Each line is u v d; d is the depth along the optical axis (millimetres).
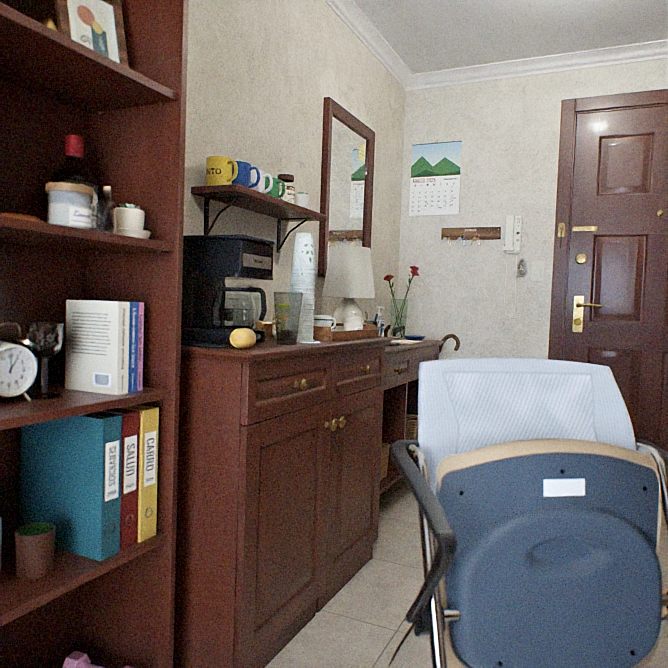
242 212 2087
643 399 3103
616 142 3128
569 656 1050
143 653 1426
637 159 3087
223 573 1446
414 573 2192
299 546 1693
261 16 2131
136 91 1283
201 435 1463
